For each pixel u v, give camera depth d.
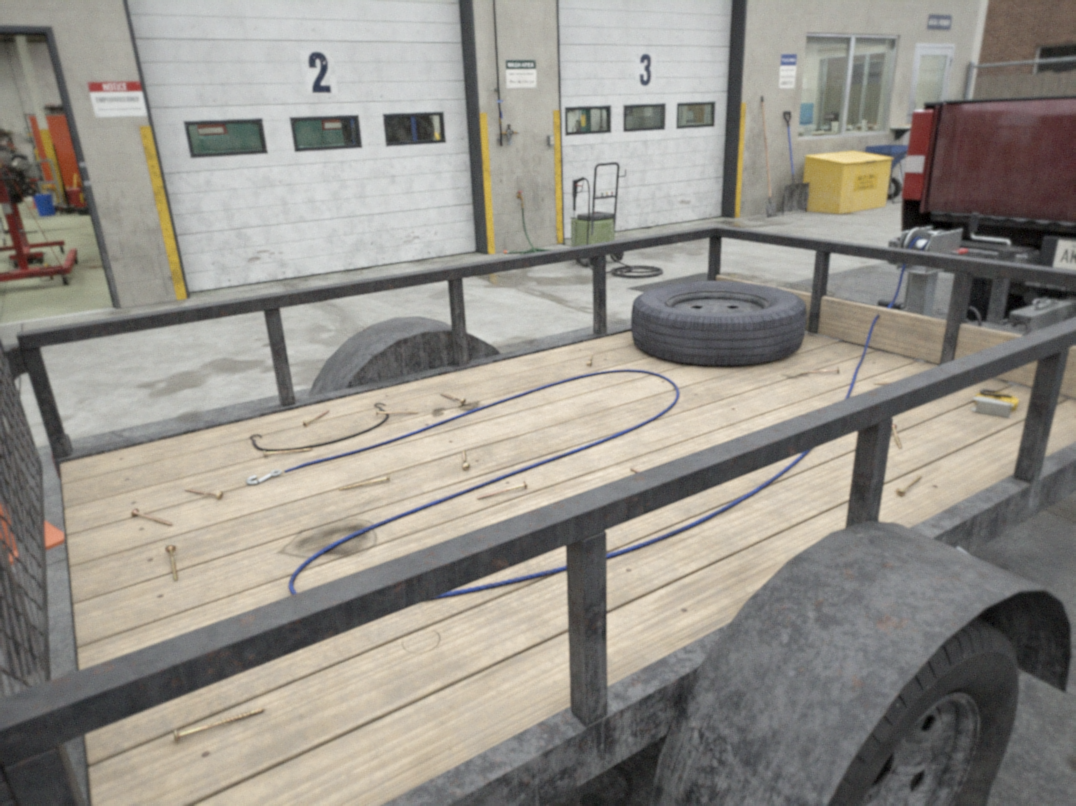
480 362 2.572
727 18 8.944
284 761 1.009
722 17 8.899
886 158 9.806
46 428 1.919
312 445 1.971
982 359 1.358
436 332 2.498
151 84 5.992
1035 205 3.403
